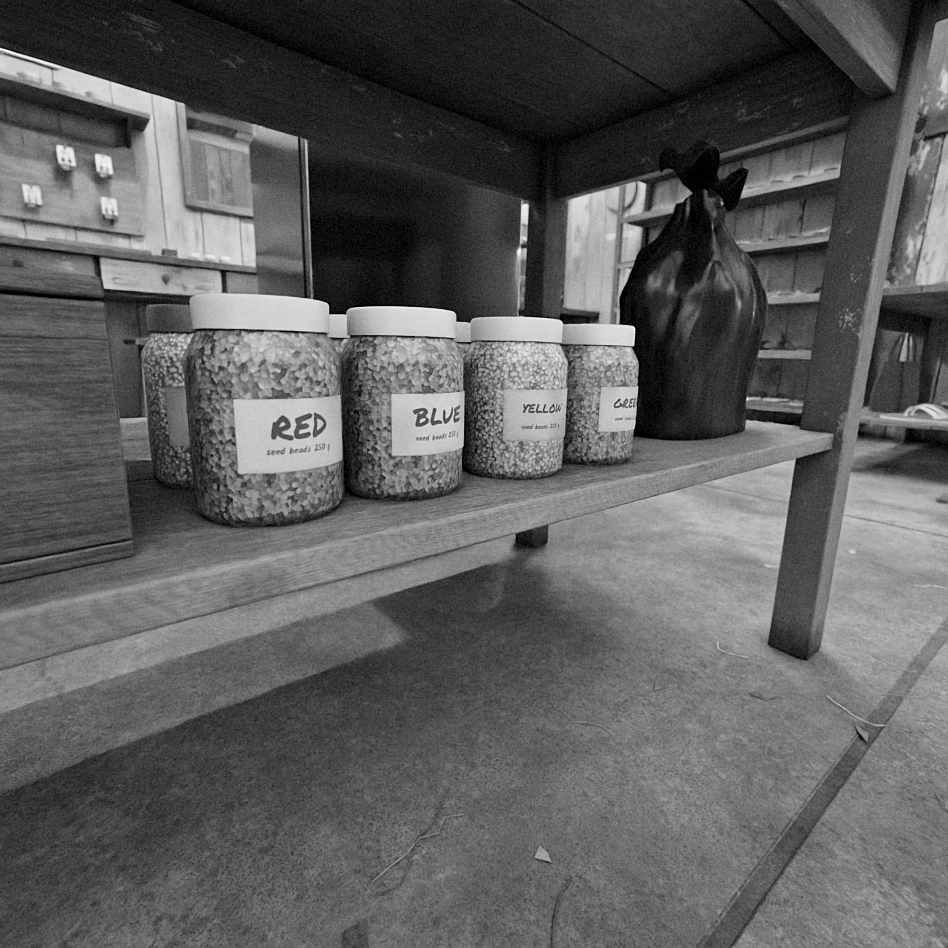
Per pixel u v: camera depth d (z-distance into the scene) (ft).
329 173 2.981
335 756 1.678
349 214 3.074
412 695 1.988
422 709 1.911
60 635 0.587
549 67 2.246
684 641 2.409
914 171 8.378
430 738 1.767
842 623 2.609
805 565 2.225
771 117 2.198
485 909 1.230
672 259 1.721
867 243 1.943
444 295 3.493
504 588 2.922
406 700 1.958
